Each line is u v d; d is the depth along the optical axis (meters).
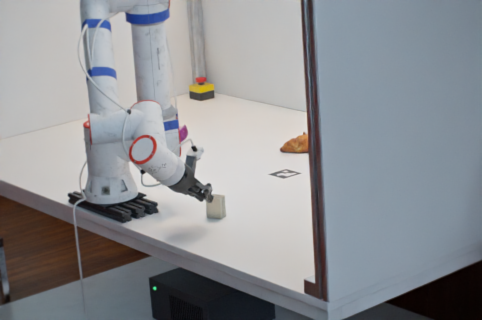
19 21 4.253
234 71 4.641
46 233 5.847
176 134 3.384
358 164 2.698
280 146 3.971
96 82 3.126
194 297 3.988
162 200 3.507
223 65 4.684
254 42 4.511
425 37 2.765
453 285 4.224
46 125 4.402
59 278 5.269
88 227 3.476
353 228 2.725
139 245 3.289
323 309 2.741
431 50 2.785
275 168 3.739
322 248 2.695
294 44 4.345
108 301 4.383
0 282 4.516
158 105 3.136
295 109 4.423
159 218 3.356
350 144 2.671
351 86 2.641
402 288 2.894
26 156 4.051
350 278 2.748
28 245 5.698
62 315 4.283
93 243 5.673
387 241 2.805
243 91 4.627
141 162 3.027
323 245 2.690
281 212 3.340
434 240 2.912
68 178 3.776
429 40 2.775
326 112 2.607
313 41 2.562
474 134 2.938
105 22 3.200
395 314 4.114
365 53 2.651
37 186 3.715
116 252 5.539
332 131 2.629
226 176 3.692
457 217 2.953
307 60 2.590
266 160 3.828
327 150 2.629
